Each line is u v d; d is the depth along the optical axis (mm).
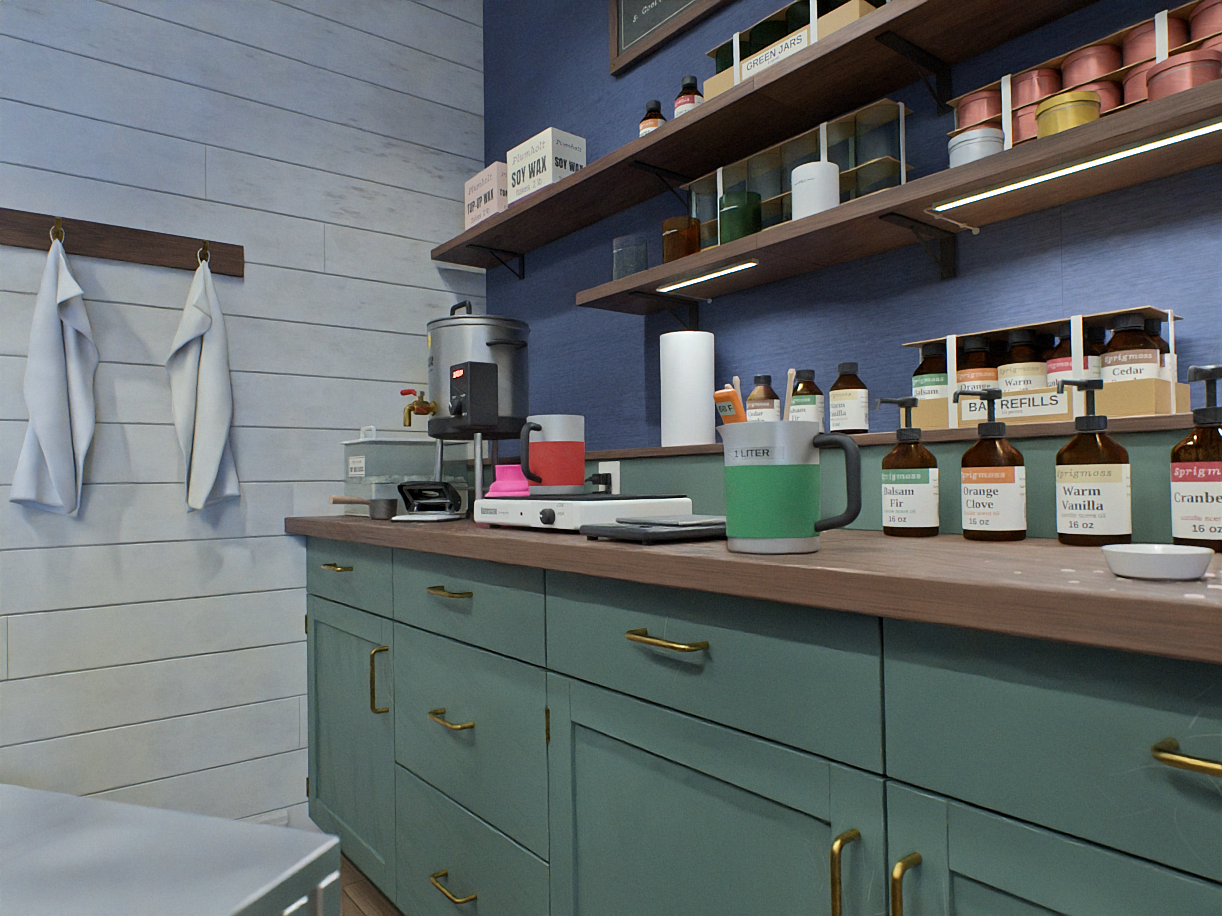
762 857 884
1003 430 1006
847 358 1441
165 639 1914
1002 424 1005
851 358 1434
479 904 1375
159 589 1909
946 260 1283
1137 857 599
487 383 1656
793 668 840
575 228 2070
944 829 708
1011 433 1051
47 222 1776
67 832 382
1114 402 968
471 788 1397
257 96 2075
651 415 1864
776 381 1570
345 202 2213
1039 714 644
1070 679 626
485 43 2485
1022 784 655
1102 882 608
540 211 1935
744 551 881
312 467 2140
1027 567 712
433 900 1517
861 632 775
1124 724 596
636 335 1907
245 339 2043
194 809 1943
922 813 725
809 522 871
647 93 1876
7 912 310
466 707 1411
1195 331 1028
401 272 2310
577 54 2098
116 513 1858
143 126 1912
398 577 1644
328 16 2196
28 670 1748
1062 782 631
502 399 1737
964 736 693
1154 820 581
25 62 1772
